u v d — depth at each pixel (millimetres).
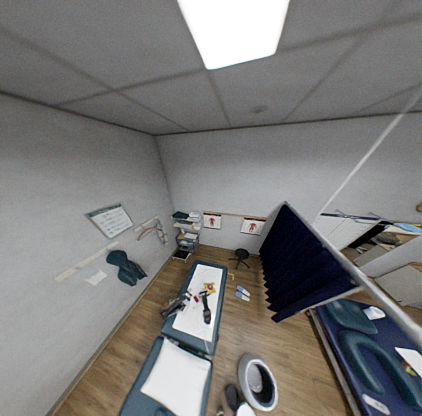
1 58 459
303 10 325
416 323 1765
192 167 1965
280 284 1511
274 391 1104
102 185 1240
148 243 2106
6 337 830
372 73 570
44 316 995
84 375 1375
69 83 609
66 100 772
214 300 1610
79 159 1032
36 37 385
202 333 1303
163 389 942
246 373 1199
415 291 1861
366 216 1698
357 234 1904
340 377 1269
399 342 1341
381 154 1260
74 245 1104
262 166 1658
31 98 743
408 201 1452
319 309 1649
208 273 1998
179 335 1292
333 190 1603
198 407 889
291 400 1214
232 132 1503
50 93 693
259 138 1465
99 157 1171
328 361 1445
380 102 858
